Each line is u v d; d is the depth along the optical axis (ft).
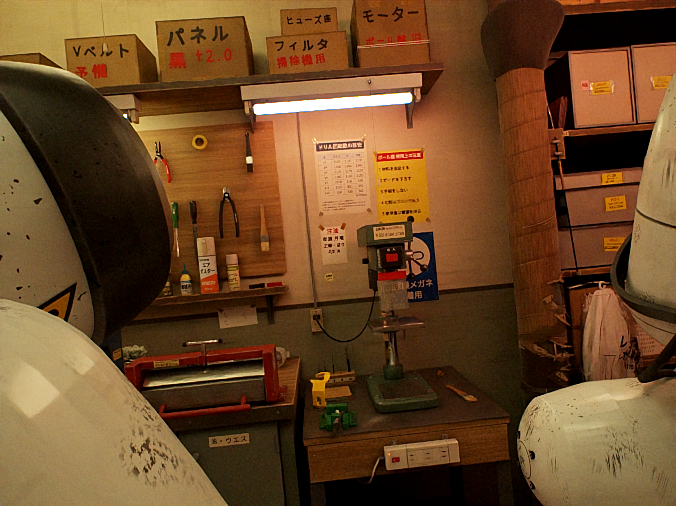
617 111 5.277
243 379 4.323
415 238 6.239
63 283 0.446
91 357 0.274
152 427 0.283
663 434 1.082
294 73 5.261
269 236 6.070
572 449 1.103
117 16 6.034
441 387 5.388
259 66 6.131
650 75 5.293
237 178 6.045
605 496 1.073
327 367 6.196
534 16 4.664
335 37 5.384
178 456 0.293
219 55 5.281
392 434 4.331
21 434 0.202
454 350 6.283
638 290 1.069
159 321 6.080
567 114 5.349
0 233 0.397
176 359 4.338
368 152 6.211
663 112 0.969
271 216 6.070
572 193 5.286
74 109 0.467
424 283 6.248
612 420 1.116
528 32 4.676
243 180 6.049
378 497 6.062
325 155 6.179
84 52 5.252
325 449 4.300
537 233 4.790
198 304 6.105
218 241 6.036
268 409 4.255
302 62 5.376
